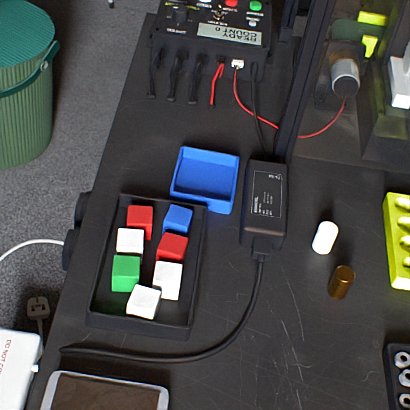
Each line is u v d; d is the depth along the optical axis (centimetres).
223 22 87.5
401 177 78.8
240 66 85.5
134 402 53.1
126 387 53.9
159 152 76.7
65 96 197.6
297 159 78.7
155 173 74.3
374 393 58.8
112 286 61.8
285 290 65.5
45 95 168.0
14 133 166.9
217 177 74.6
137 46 90.4
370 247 70.7
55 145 182.9
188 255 66.6
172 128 79.8
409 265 68.9
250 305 63.0
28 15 165.4
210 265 66.5
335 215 73.3
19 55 153.6
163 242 64.0
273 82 88.5
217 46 84.8
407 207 74.2
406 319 64.8
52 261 156.3
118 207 69.6
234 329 61.7
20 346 114.4
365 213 74.0
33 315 142.9
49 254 157.6
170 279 61.1
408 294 67.0
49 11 227.5
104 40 219.5
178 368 58.3
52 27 162.9
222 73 87.7
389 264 69.1
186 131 79.7
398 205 74.6
